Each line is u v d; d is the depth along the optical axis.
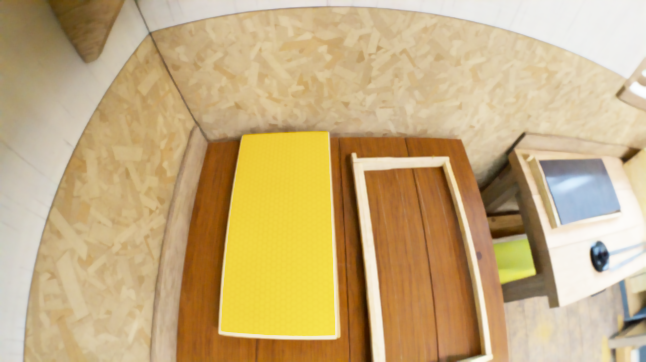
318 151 0.558
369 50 0.430
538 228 0.555
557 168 0.579
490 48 0.395
